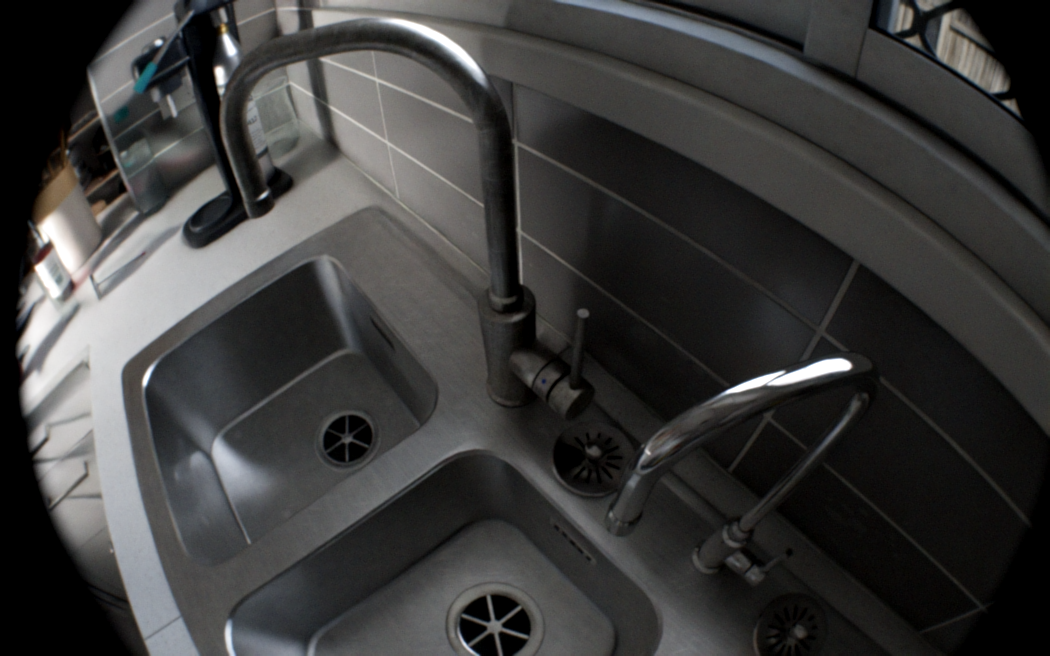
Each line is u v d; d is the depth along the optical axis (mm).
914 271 188
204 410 618
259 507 583
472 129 466
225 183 722
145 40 564
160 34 586
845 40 192
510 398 480
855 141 198
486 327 410
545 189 430
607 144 341
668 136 274
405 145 607
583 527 406
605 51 293
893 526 287
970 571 221
